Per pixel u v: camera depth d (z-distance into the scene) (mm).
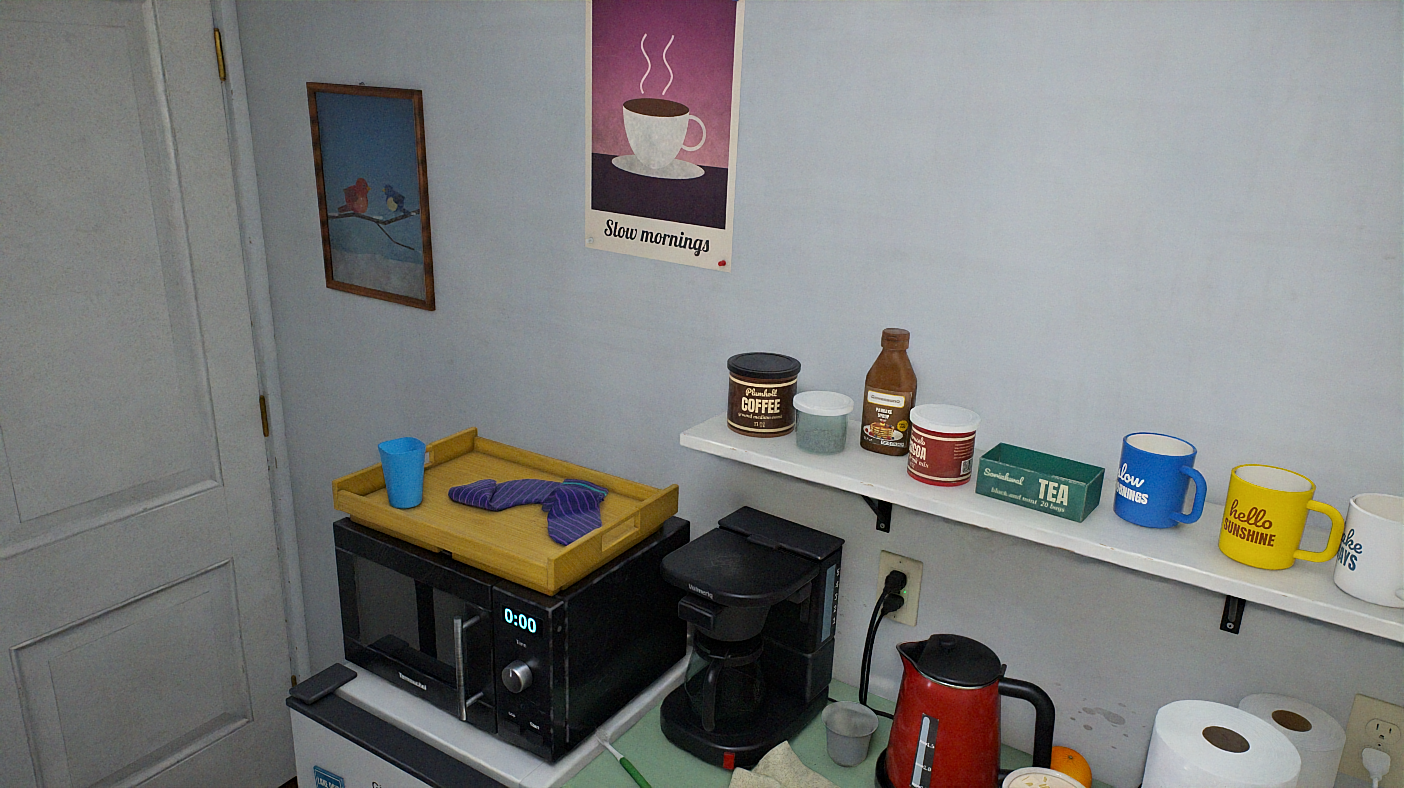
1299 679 1282
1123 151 1236
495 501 1593
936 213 1384
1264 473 1150
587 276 1756
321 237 2108
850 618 1635
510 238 1834
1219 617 1316
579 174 1709
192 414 2215
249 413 2321
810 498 1618
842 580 1624
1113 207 1259
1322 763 1172
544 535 1503
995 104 1305
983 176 1336
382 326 2096
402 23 1844
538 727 1441
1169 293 1249
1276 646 1287
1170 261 1239
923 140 1368
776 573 1406
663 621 1628
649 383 1741
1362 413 1170
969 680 1290
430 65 1833
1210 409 1257
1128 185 1243
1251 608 1291
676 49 1542
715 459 1704
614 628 1507
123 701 2213
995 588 1479
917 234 1407
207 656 2364
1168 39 1181
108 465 2078
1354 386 1168
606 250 1717
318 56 1991
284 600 2512
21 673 2026
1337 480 1202
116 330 2036
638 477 1811
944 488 1295
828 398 1408
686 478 1750
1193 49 1170
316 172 2062
